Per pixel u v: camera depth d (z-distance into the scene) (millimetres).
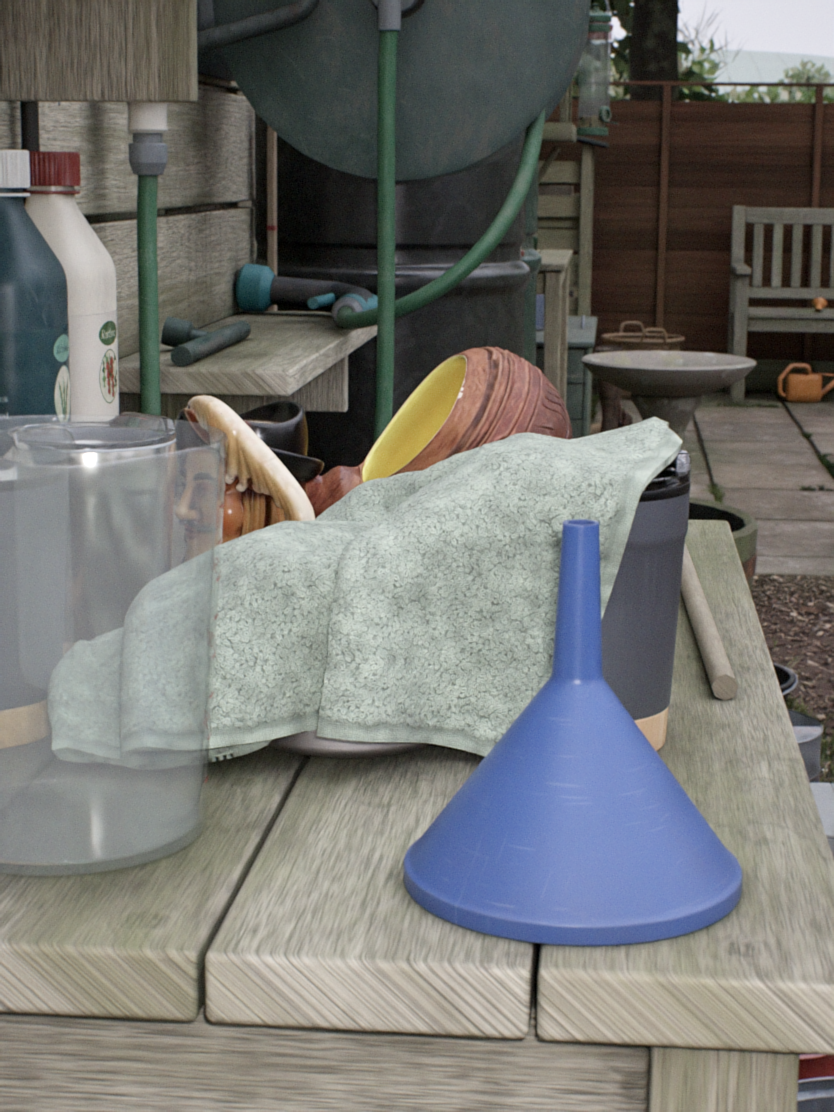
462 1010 606
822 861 697
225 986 612
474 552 781
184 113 1975
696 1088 616
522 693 799
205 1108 647
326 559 789
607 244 9911
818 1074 1960
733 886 650
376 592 774
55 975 617
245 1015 613
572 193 9231
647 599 798
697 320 9935
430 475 899
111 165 1696
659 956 611
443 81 1933
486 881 632
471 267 1933
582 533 645
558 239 8806
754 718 877
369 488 927
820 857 701
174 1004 615
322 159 1961
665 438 814
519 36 1917
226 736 779
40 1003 619
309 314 2273
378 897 658
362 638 772
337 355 1937
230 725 780
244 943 618
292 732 793
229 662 785
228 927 631
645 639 802
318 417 2452
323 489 1165
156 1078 647
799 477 7163
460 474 799
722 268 9879
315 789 771
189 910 645
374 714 775
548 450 799
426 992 606
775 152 9748
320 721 774
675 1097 617
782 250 9832
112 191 1702
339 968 607
